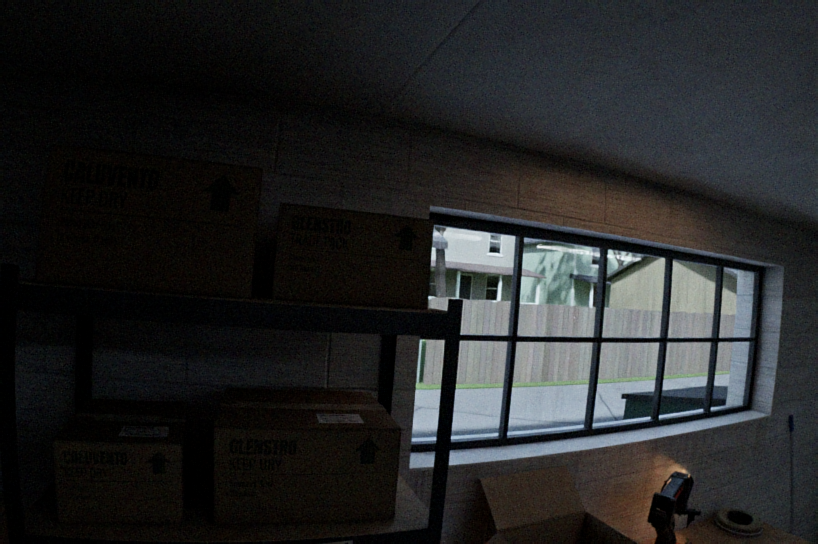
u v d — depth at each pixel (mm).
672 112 1066
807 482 2353
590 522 1426
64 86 1057
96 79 1087
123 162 772
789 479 2251
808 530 2419
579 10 710
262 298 910
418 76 1054
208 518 864
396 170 1382
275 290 914
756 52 717
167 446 819
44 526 699
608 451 1685
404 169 1391
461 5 743
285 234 920
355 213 958
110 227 766
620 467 1712
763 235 2060
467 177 1463
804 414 2280
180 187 815
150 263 795
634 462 1739
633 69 885
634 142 1334
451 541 1455
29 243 1036
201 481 1028
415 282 993
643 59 837
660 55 808
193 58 991
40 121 1038
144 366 1143
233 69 1055
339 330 869
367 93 1180
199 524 835
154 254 797
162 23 825
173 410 1017
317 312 854
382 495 953
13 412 663
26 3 699
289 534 852
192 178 823
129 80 1110
